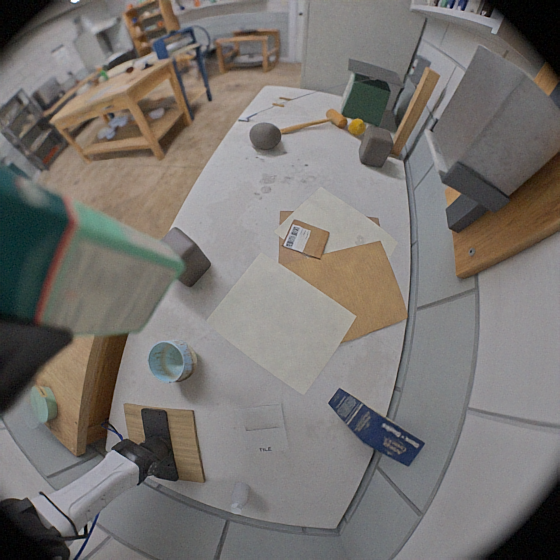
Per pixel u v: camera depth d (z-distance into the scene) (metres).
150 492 0.302
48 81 1.121
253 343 0.449
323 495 0.327
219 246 0.523
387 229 0.525
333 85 0.744
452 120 0.157
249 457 0.369
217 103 2.045
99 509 0.119
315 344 0.440
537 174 0.105
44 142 1.877
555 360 0.077
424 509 0.146
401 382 0.403
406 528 0.142
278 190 0.570
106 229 0.103
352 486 0.329
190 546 0.181
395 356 0.425
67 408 0.306
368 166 0.599
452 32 0.173
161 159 1.721
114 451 0.231
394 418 0.371
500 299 0.193
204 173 0.605
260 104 0.735
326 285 0.475
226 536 0.238
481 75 0.080
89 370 0.349
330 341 0.440
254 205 0.557
